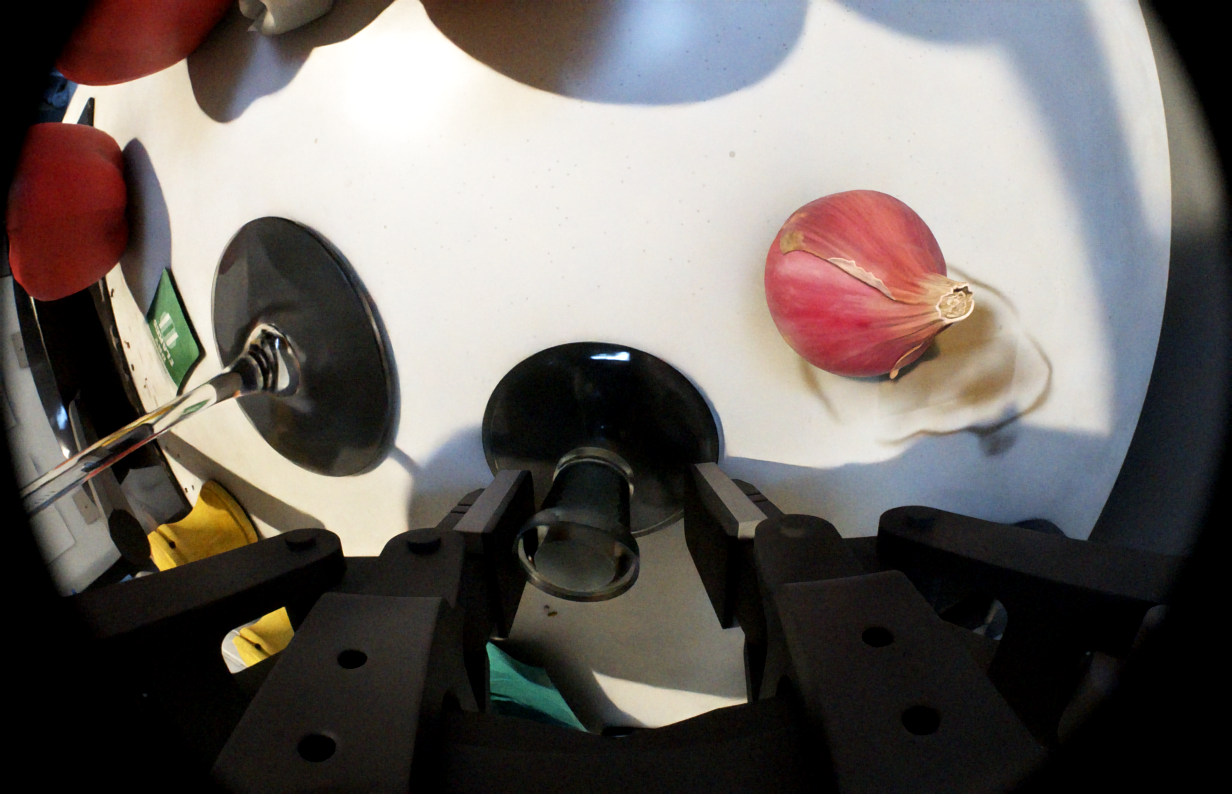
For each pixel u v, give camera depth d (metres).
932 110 0.071
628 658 0.134
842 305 0.055
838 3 0.067
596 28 0.074
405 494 0.115
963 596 0.087
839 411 0.095
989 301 0.082
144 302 0.110
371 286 0.096
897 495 0.101
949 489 0.100
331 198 0.090
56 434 0.119
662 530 0.110
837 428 0.096
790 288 0.062
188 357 0.109
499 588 0.054
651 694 0.144
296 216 0.092
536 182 0.085
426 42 0.077
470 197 0.087
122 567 0.270
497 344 0.097
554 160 0.084
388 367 0.102
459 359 0.099
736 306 0.090
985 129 0.070
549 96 0.080
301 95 0.082
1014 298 0.081
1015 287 0.080
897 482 0.100
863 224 0.054
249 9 0.059
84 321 0.109
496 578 0.054
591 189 0.085
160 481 0.147
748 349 0.092
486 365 0.099
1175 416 0.077
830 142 0.077
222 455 0.128
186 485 0.146
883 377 0.090
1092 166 0.065
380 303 0.097
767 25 0.071
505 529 0.063
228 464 0.129
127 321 0.116
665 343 0.093
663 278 0.089
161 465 0.140
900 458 0.097
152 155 0.089
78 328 0.103
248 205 0.092
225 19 0.073
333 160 0.087
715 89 0.077
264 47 0.077
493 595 0.054
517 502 0.074
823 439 0.097
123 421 0.139
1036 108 0.065
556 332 0.095
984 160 0.072
